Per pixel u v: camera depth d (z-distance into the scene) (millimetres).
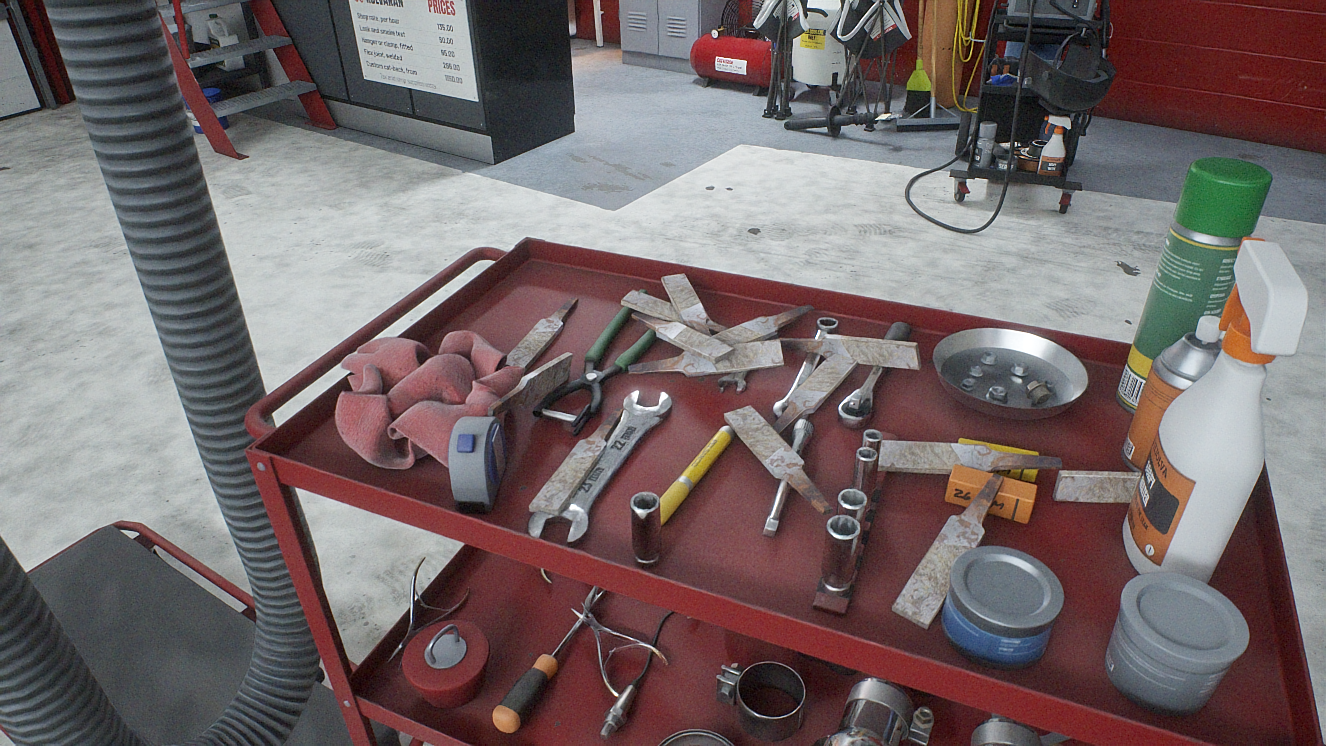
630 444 818
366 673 1025
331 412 877
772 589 672
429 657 967
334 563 1900
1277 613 628
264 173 4002
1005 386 875
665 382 916
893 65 4270
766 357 914
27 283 3108
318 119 4619
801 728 962
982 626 590
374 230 3413
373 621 1761
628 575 659
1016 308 2773
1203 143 4063
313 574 906
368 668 1026
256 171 4029
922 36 4310
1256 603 646
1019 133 3704
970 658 610
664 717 979
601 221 3428
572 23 6054
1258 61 3914
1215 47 3989
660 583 648
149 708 1461
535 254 1166
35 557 1931
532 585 1151
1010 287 2893
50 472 2187
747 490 770
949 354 913
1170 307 782
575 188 3732
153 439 2296
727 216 3440
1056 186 3337
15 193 3895
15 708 807
